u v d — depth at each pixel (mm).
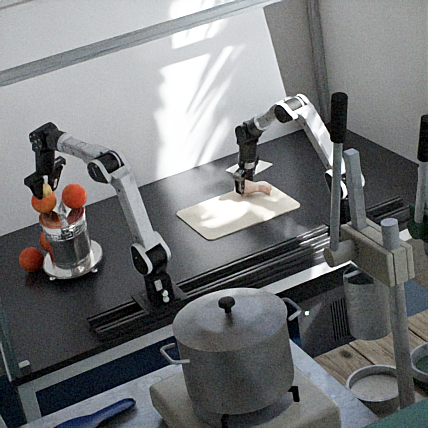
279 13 3927
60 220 3315
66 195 3328
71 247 3307
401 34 3524
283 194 3643
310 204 3553
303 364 2426
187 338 2098
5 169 3664
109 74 3716
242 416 2164
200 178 3883
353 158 2222
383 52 3658
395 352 2302
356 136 3984
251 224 3487
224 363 2061
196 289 3122
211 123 3952
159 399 2276
